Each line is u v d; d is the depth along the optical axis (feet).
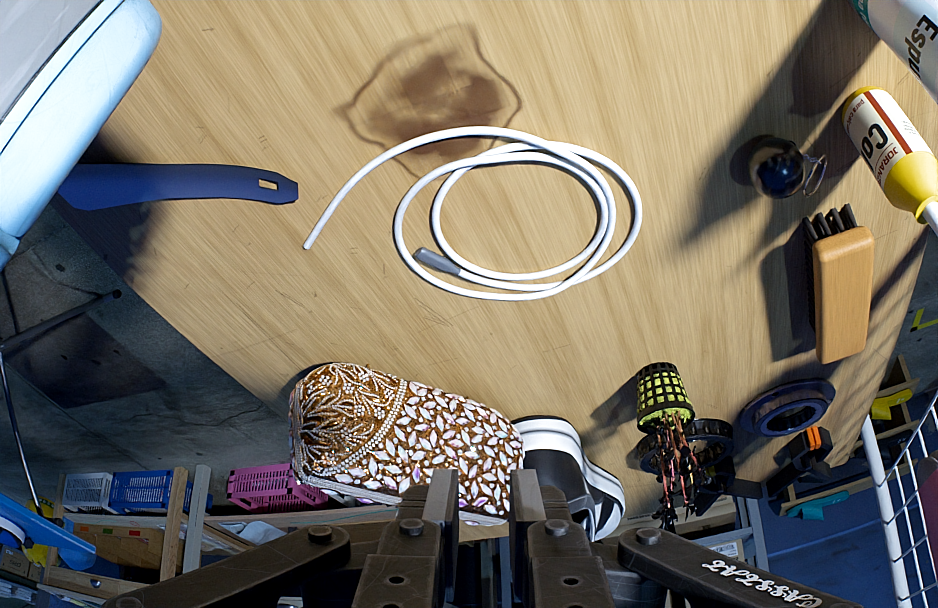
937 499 1.397
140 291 1.413
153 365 6.100
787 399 1.845
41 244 4.560
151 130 1.041
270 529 7.874
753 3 0.872
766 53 0.947
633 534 0.395
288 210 1.225
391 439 1.518
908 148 0.854
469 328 1.553
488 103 1.041
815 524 6.941
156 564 9.172
